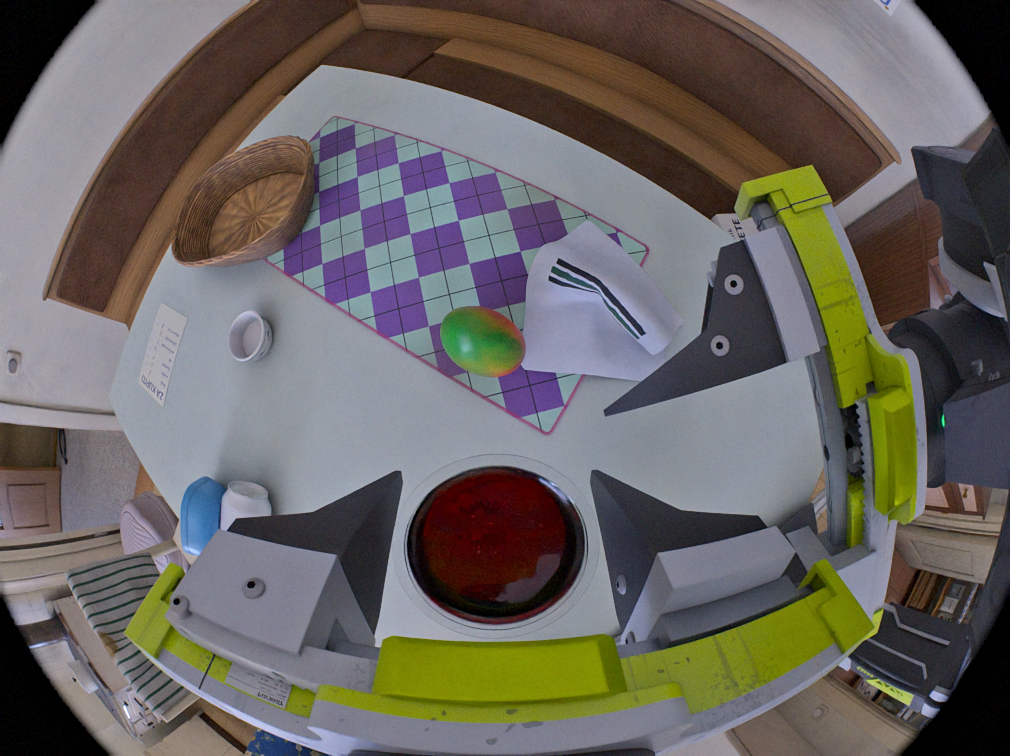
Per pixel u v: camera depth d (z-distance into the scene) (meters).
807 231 0.082
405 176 0.419
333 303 0.399
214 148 0.732
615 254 0.396
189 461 0.381
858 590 0.060
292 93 0.460
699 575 0.062
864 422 0.069
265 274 0.410
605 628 0.349
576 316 0.384
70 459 1.122
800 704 0.637
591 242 0.397
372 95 0.447
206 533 0.293
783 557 0.061
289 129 0.445
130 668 0.203
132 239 0.596
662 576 0.066
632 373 0.381
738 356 0.089
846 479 0.079
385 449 0.381
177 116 0.503
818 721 0.453
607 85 0.771
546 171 0.419
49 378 0.417
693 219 0.408
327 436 0.383
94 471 1.113
